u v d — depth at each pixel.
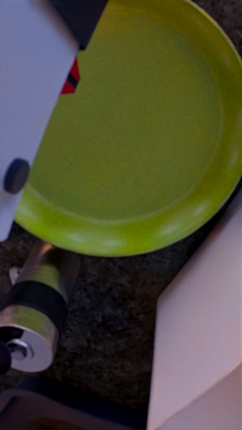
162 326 0.274
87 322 0.347
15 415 0.435
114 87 0.250
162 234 0.277
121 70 0.244
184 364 0.206
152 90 0.249
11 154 0.053
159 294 0.326
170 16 0.220
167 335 0.255
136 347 0.357
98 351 0.364
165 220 0.281
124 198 0.284
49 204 0.288
